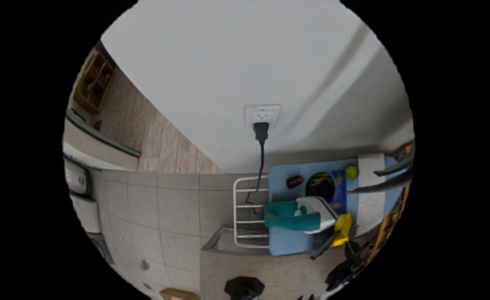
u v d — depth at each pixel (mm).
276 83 246
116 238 1269
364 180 530
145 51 154
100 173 1525
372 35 83
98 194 1442
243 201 1383
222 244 1146
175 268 1193
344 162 563
